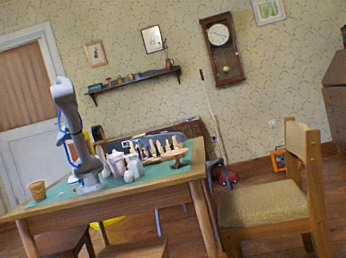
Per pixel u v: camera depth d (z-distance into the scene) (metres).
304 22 3.292
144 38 3.483
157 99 3.564
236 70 3.419
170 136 2.047
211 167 2.185
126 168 1.499
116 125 3.656
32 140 3.797
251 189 1.656
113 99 3.619
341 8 3.236
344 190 2.391
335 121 3.116
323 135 3.422
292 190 1.505
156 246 1.303
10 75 3.678
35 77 3.659
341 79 2.805
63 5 3.538
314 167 1.249
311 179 1.258
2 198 3.938
